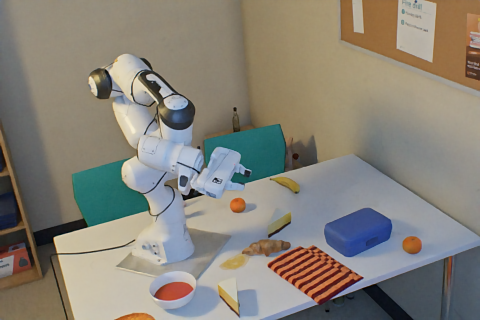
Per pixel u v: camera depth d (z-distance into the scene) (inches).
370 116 98.79
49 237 141.73
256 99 144.50
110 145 139.51
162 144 64.82
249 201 93.53
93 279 78.70
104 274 79.49
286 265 76.56
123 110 78.18
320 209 89.40
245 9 136.99
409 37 83.30
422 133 86.87
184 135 66.31
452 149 81.54
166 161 64.52
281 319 110.80
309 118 120.15
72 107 132.77
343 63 102.61
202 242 83.63
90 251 84.37
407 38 83.77
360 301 113.30
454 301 89.78
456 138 80.22
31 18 122.73
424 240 79.78
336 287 72.09
